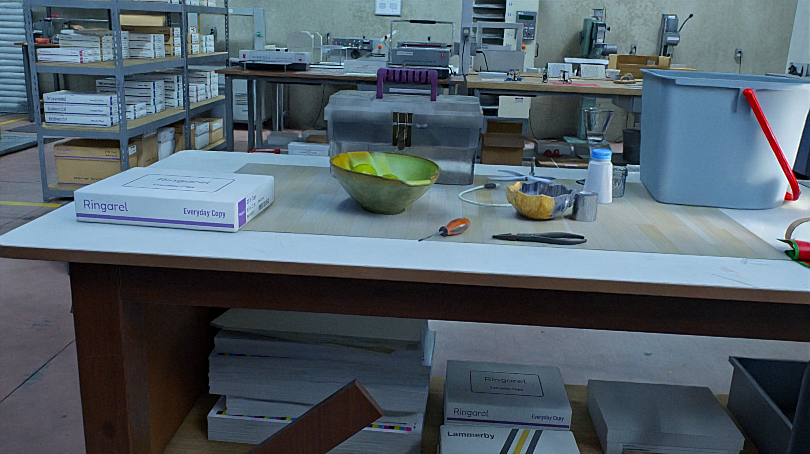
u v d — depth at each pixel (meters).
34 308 3.211
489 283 1.065
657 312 1.135
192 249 1.108
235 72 5.281
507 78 5.425
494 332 3.158
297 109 8.901
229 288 1.167
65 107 4.901
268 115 8.720
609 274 1.072
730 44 8.397
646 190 1.649
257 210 1.303
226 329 1.579
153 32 5.946
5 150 6.450
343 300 1.161
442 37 8.567
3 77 8.960
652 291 1.053
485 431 1.522
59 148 4.990
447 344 3.020
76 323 1.201
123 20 8.502
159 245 1.121
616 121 8.712
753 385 1.701
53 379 2.604
